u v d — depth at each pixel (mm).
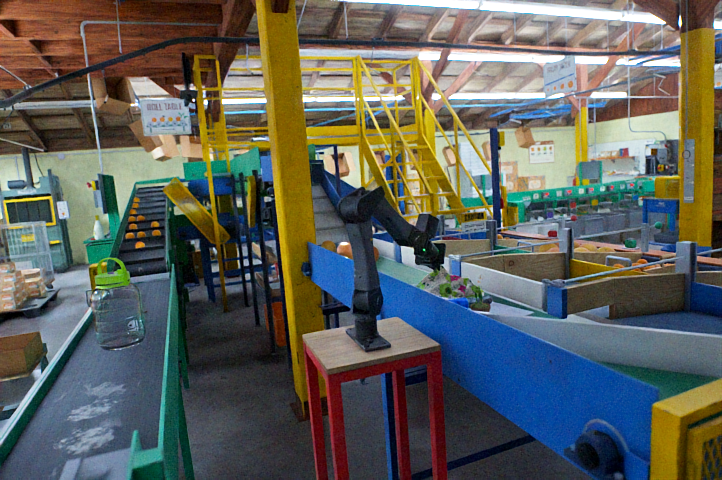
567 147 14363
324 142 5696
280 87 2669
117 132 9840
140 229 4545
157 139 7758
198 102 5690
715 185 4242
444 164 12867
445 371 1416
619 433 834
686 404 736
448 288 1637
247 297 5636
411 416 2853
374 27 7966
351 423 2826
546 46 9620
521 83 11050
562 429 972
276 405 3123
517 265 2043
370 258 1307
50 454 1242
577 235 7466
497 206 3378
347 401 3106
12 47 4695
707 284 1568
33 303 6033
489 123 13283
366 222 1289
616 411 835
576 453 883
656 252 2303
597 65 10951
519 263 2045
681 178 4196
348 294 2204
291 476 2359
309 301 2866
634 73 11902
